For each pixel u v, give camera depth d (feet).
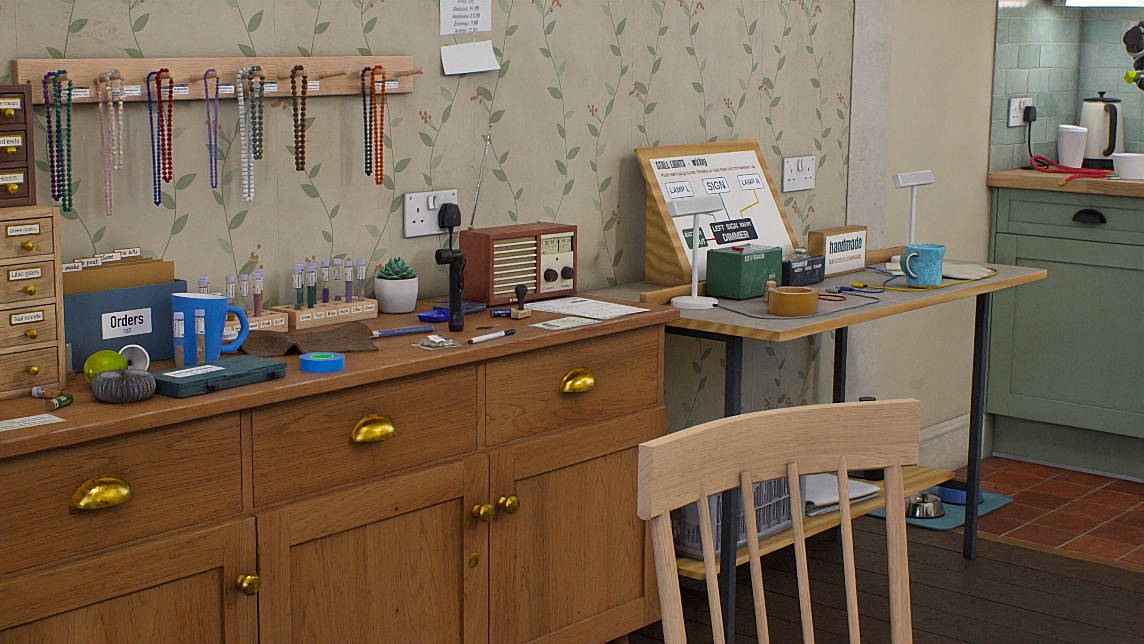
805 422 6.469
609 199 12.631
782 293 11.460
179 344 8.849
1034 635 12.648
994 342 17.581
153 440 8.039
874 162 15.486
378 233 10.869
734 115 13.736
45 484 7.614
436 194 11.191
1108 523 15.547
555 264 11.251
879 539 14.984
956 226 16.895
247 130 9.964
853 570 6.559
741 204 13.255
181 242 9.697
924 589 13.663
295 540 8.720
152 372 8.777
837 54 14.818
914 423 6.637
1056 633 12.701
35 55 8.844
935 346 16.856
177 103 9.562
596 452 10.553
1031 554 14.601
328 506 8.868
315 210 10.440
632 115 12.723
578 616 10.647
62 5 8.930
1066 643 12.491
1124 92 18.312
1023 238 17.234
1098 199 16.680
